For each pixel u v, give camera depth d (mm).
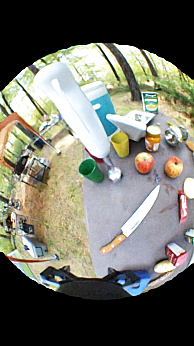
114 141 338
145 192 260
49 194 1712
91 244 230
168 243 126
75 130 123
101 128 136
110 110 311
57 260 735
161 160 284
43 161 2141
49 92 54
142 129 188
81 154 1877
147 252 144
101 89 216
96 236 244
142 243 173
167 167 220
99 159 371
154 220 200
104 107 281
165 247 122
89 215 298
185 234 98
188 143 233
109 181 337
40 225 1371
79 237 988
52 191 1709
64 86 54
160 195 230
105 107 283
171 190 217
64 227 1158
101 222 268
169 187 226
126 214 251
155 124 386
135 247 174
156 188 240
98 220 275
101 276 120
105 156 198
